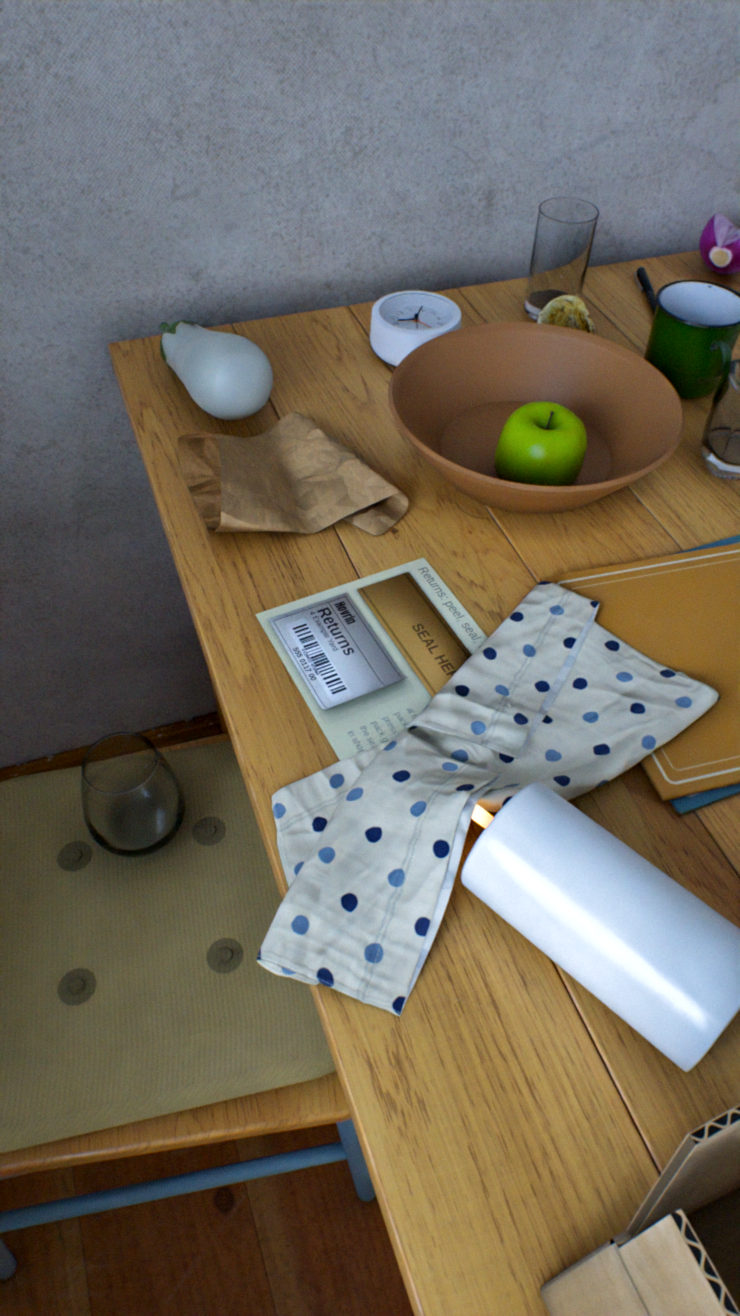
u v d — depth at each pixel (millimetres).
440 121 902
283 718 614
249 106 832
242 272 945
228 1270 1017
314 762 591
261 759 592
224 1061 709
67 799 861
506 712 604
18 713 1311
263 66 812
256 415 849
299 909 507
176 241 898
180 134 829
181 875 812
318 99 848
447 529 748
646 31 908
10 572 1122
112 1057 708
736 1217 422
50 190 825
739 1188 430
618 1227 422
